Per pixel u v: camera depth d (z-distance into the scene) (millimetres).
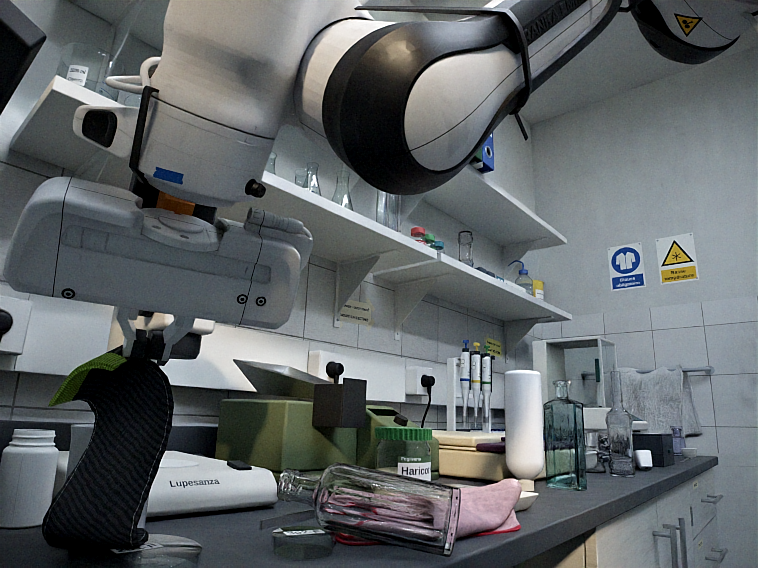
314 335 1270
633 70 2214
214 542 420
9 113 806
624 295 2166
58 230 299
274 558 384
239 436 853
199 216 396
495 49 280
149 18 950
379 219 1546
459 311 1830
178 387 973
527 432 802
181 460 632
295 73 315
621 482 925
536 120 2642
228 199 315
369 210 1514
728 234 1940
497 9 279
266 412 819
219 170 302
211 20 269
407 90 251
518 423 810
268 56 286
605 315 2203
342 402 790
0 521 409
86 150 801
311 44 318
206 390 1019
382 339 1473
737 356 1831
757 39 1965
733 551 1696
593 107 2459
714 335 1899
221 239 348
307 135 357
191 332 617
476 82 272
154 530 448
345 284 1341
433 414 1613
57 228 298
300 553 401
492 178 2216
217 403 1033
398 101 253
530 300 1730
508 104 302
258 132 308
